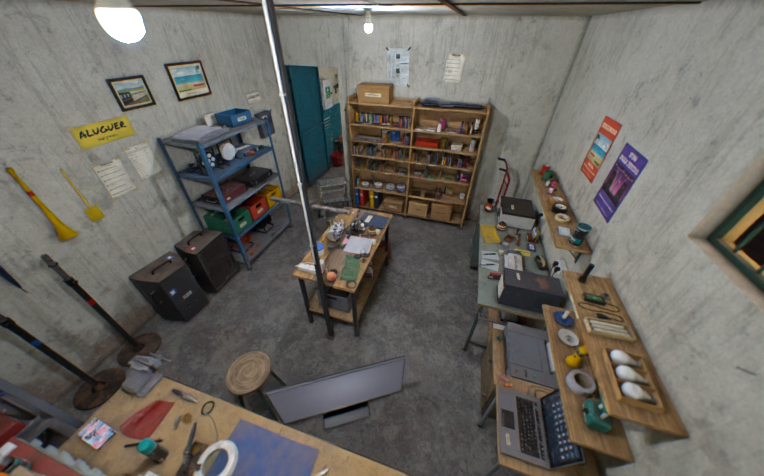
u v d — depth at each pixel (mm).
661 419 998
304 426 2090
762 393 783
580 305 1409
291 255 3651
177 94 2653
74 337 2248
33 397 1229
